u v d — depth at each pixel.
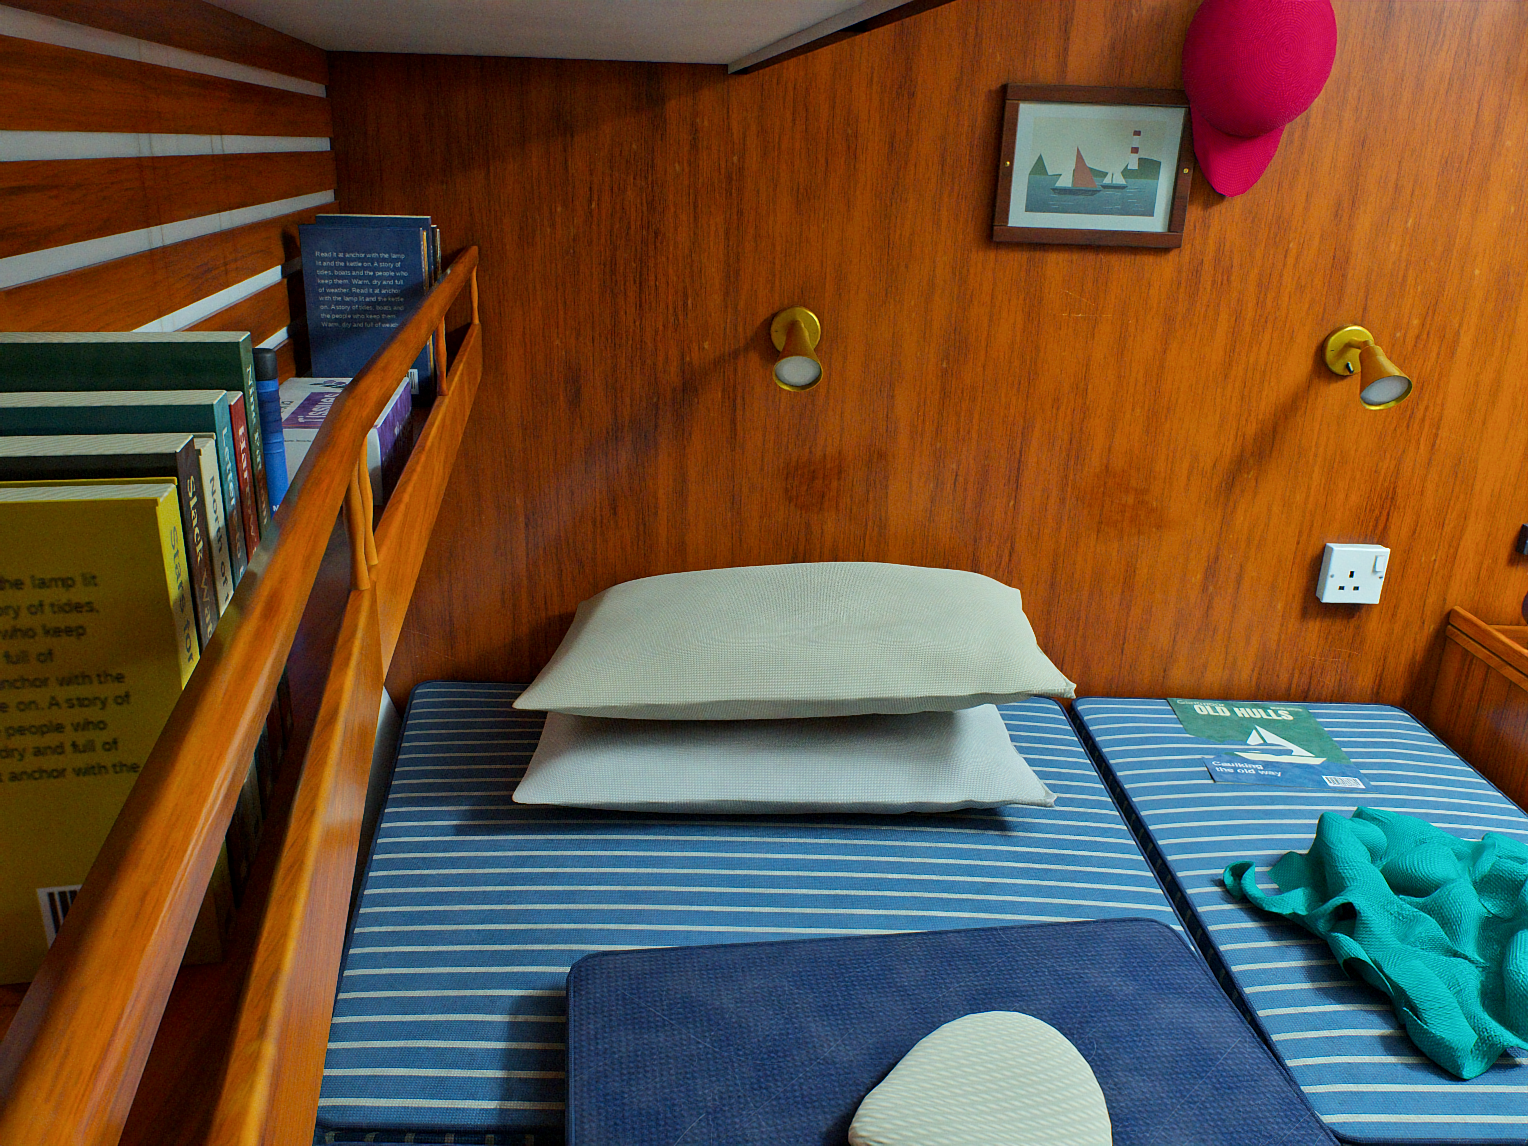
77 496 0.376
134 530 0.373
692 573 1.629
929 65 1.537
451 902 1.277
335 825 0.467
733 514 1.741
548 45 1.334
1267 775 1.589
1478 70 1.546
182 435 0.419
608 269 1.620
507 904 1.273
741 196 1.590
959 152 1.574
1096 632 1.812
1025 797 1.414
